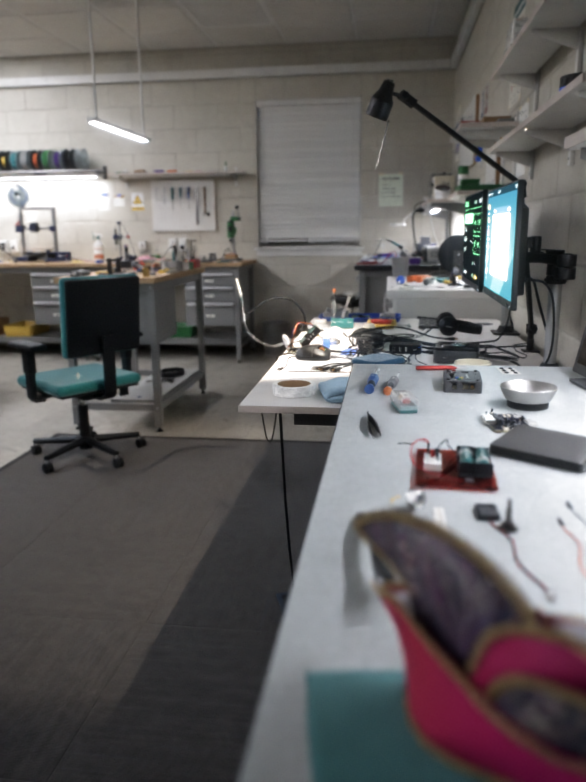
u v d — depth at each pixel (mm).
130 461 3473
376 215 6234
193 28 5501
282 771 346
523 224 1663
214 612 2090
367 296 4501
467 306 3036
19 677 1795
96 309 3185
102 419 4257
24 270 6115
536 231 2524
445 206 4287
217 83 6163
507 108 3217
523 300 2737
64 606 2133
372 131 6077
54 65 6322
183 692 1729
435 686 356
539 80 2532
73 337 3132
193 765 1493
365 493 709
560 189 2178
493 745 328
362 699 398
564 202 2123
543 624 343
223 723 1619
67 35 5657
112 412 4419
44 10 5015
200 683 1763
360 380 1239
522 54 2249
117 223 6264
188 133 6296
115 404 3985
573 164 2024
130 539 2592
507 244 1707
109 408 3996
